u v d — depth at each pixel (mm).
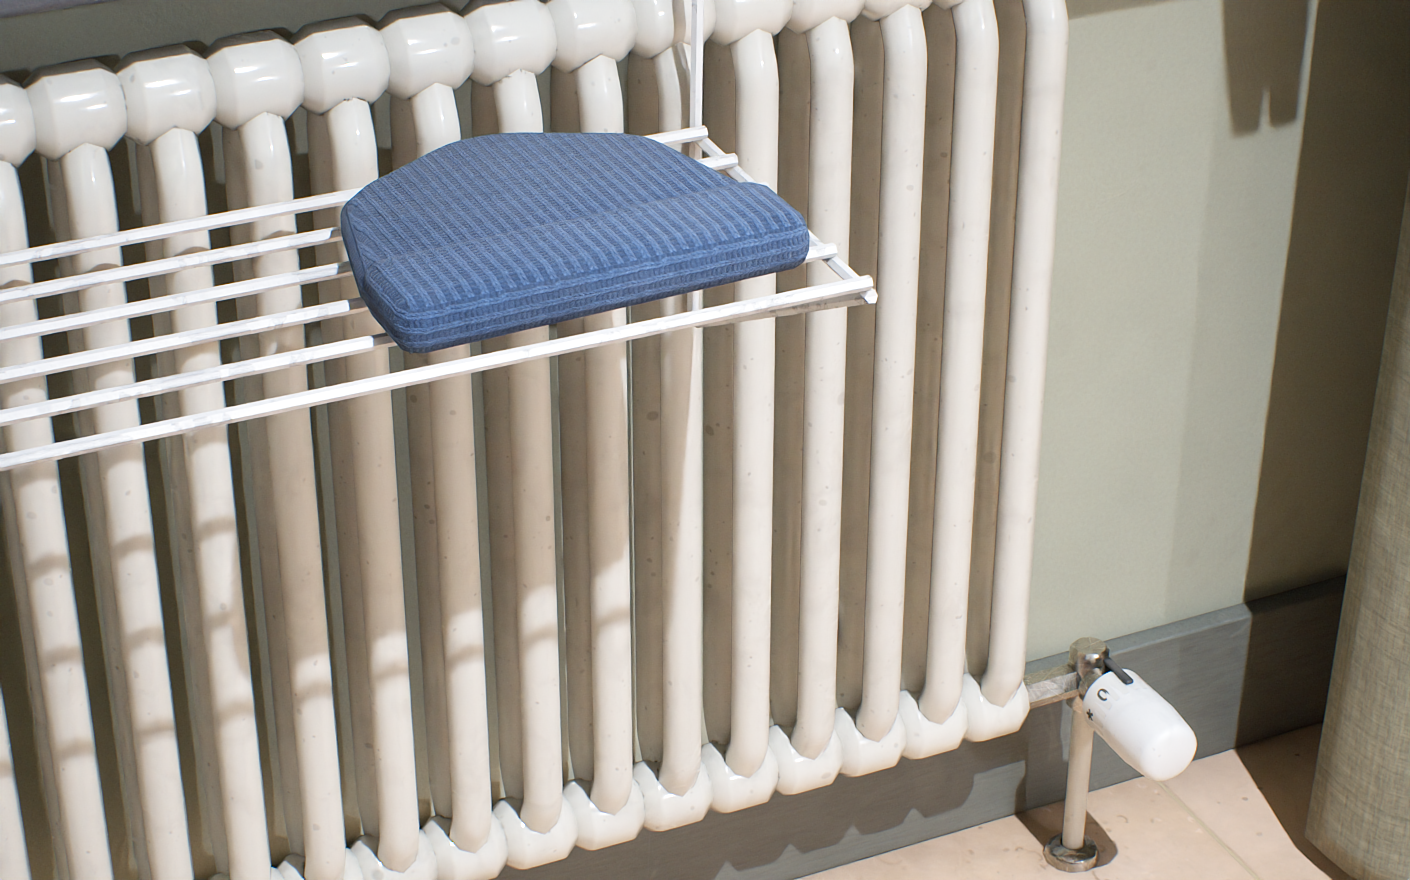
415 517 1581
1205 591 1967
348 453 1533
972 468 1678
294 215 1412
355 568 1569
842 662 1764
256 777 1555
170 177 1370
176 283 1397
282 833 1714
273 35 1389
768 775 1733
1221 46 1750
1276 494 1953
